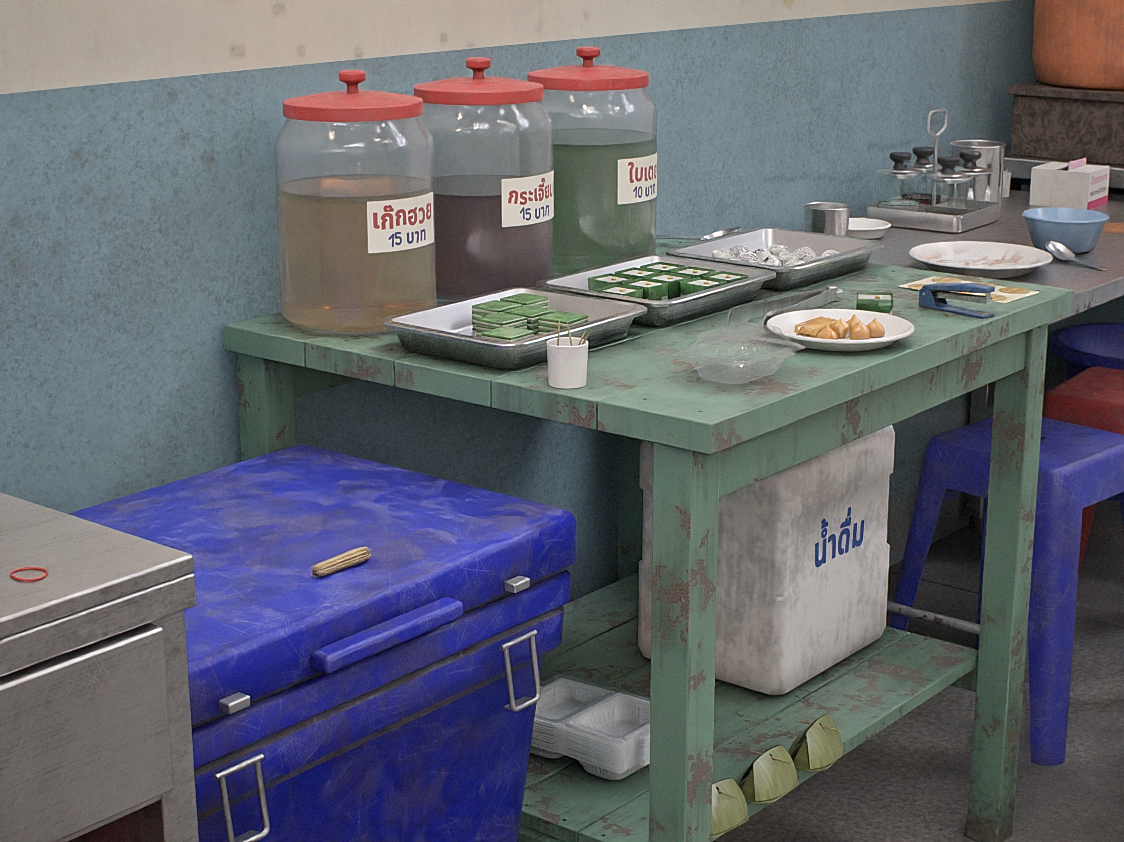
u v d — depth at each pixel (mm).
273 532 1872
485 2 2577
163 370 2244
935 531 3918
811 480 2432
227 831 1588
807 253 2590
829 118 3322
